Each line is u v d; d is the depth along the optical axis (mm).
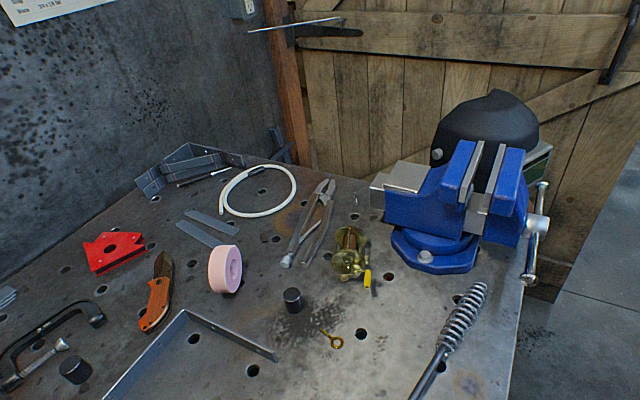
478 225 508
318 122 1488
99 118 795
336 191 709
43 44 677
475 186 832
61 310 544
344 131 1448
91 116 779
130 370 445
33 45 665
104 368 476
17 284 609
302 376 441
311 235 624
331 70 1309
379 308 502
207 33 999
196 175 805
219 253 518
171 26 897
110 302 558
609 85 913
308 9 1191
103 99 793
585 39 881
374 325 483
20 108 667
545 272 1347
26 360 498
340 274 534
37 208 728
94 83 770
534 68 986
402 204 530
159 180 772
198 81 1010
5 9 618
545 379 1251
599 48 879
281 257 593
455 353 443
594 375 1247
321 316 502
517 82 1028
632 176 1992
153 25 855
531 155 774
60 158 745
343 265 535
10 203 688
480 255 553
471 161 477
